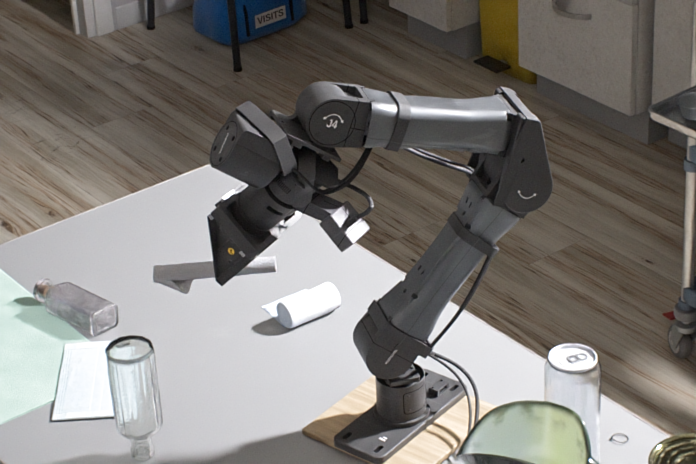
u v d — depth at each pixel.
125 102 5.171
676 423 3.754
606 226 4.447
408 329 2.248
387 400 2.302
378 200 4.614
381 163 4.782
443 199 4.602
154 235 2.798
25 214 4.646
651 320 4.084
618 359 3.961
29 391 2.453
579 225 4.457
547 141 4.840
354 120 2.107
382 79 5.214
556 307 4.150
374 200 4.615
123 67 5.373
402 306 2.243
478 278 2.237
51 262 2.745
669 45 4.589
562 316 4.117
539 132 2.156
